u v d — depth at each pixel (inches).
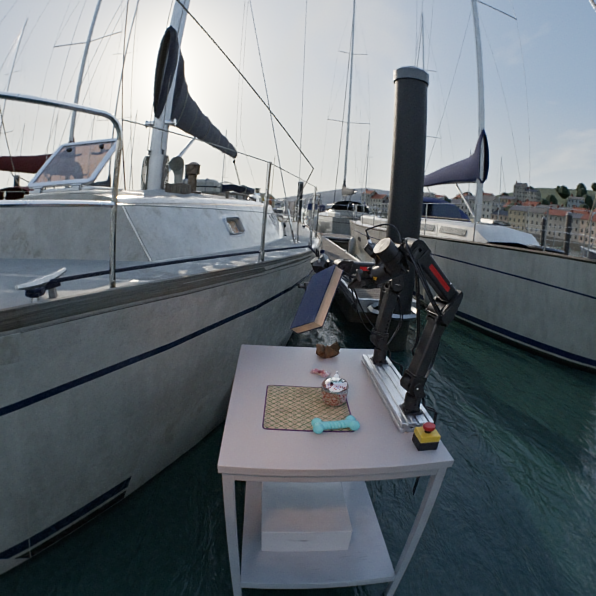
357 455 42.21
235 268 73.80
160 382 62.73
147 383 59.34
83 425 47.80
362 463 40.65
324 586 46.23
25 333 33.96
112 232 46.38
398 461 41.02
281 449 42.66
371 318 219.38
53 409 41.21
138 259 83.12
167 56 146.05
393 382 59.33
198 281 62.71
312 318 49.39
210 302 68.51
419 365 47.55
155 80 149.15
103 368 48.26
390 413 51.89
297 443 44.16
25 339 34.18
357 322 219.38
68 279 43.56
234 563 43.42
